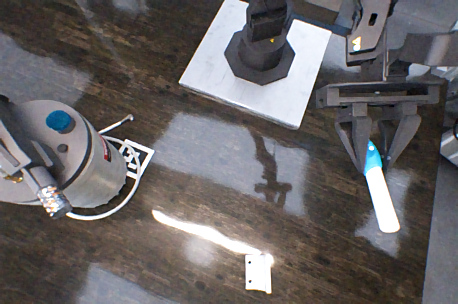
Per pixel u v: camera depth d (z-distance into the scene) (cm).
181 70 71.6
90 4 77.6
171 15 77.9
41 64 69.7
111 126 64.0
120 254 55.2
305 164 64.3
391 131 32.9
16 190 38.3
